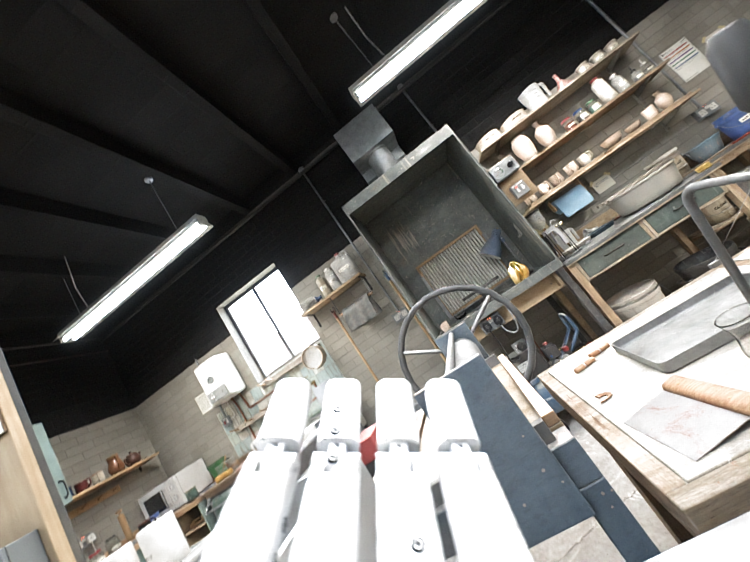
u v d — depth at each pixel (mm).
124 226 2590
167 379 3473
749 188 2177
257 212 3266
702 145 2247
